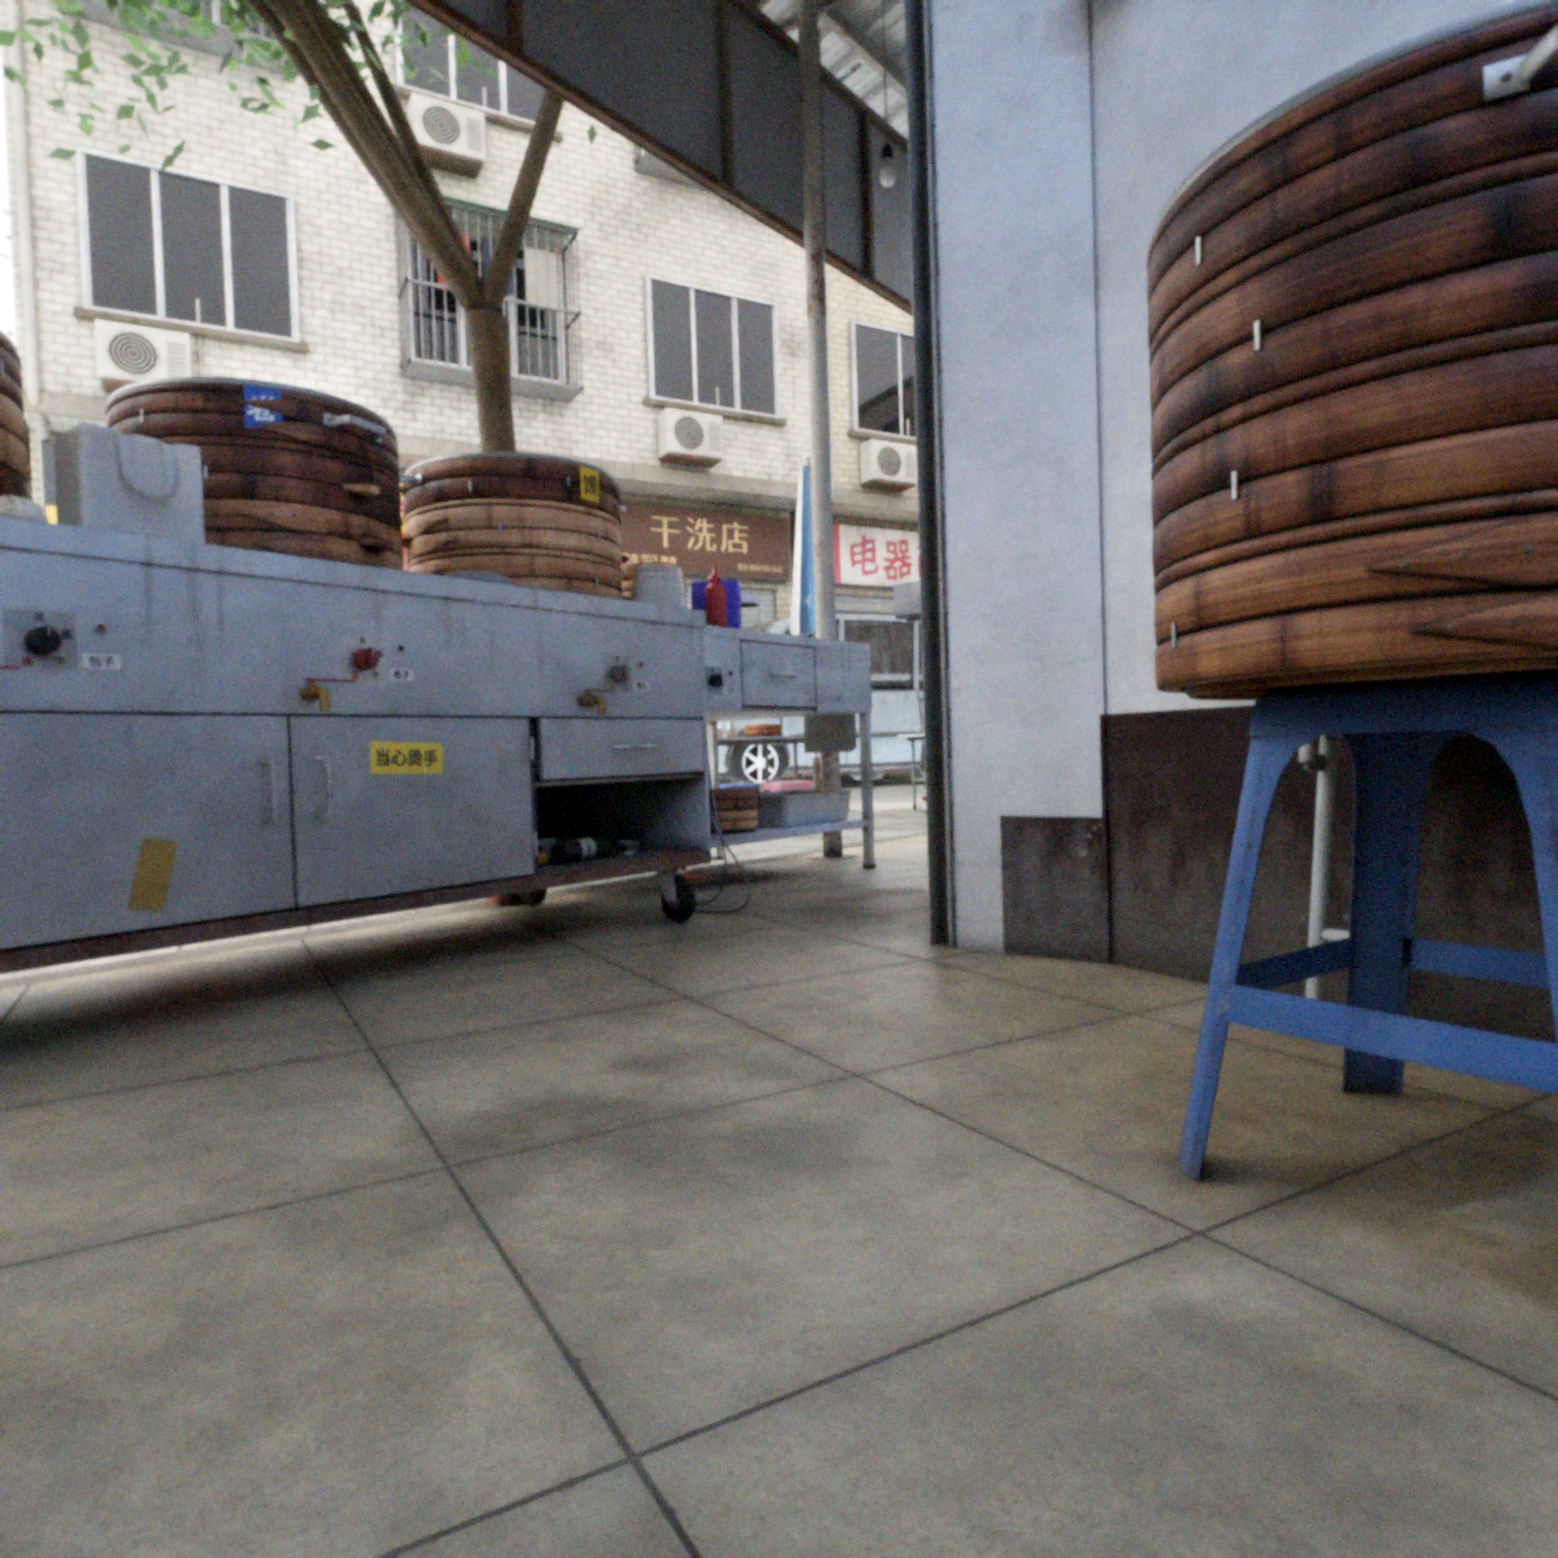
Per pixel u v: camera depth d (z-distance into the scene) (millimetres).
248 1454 608
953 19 1997
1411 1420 606
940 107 2021
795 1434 610
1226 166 817
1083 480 1870
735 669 2927
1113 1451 587
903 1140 1061
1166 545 923
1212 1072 937
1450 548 697
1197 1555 511
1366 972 1138
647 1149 1056
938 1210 898
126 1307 779
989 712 2004
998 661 1988
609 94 3148
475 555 2278
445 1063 1383
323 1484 581
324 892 1775
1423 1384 639
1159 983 1711
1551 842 736
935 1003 1624
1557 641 670
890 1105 1166
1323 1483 557
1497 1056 752
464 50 5630
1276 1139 1034
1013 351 1945
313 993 1835
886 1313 737
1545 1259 785
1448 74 692
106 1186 1008
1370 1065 1159
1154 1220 867
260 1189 989
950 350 2027
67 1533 550
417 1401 653
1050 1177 959
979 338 1988
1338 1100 1139
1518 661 705
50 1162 1075
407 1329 736
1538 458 675
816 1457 590
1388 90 714
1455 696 797
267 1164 1051
